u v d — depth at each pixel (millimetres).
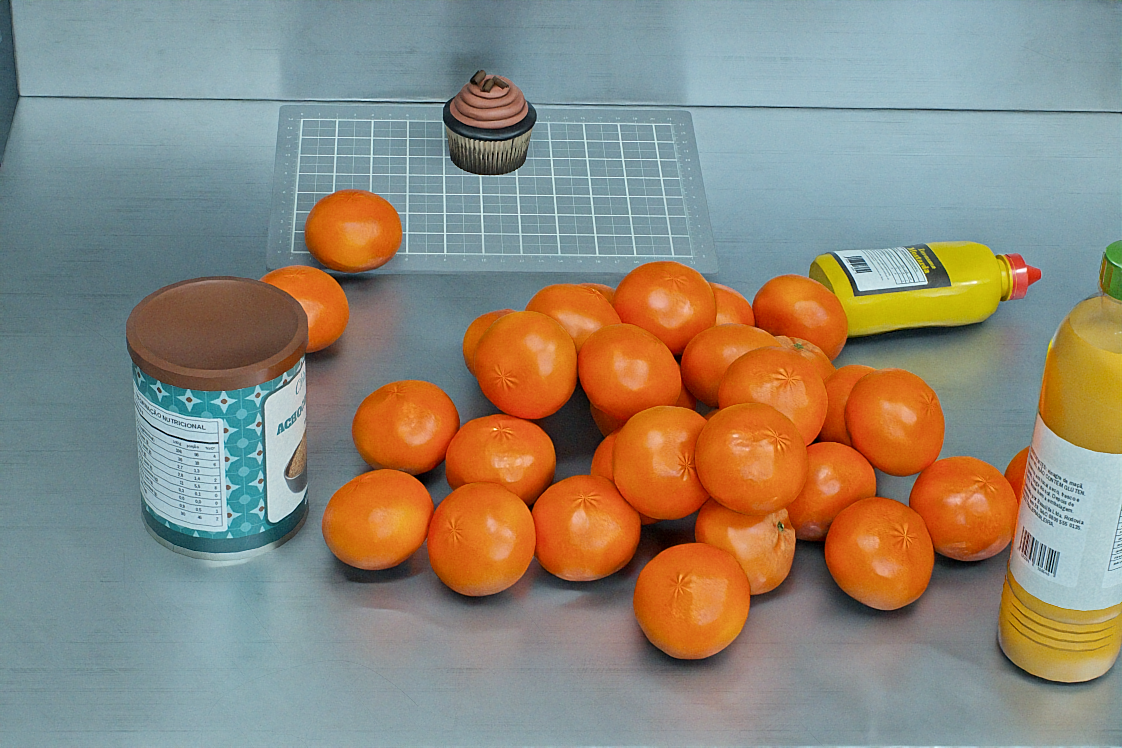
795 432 1378
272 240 1697
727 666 1371
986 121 1877
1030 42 1858
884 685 1364
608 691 1351
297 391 1398
